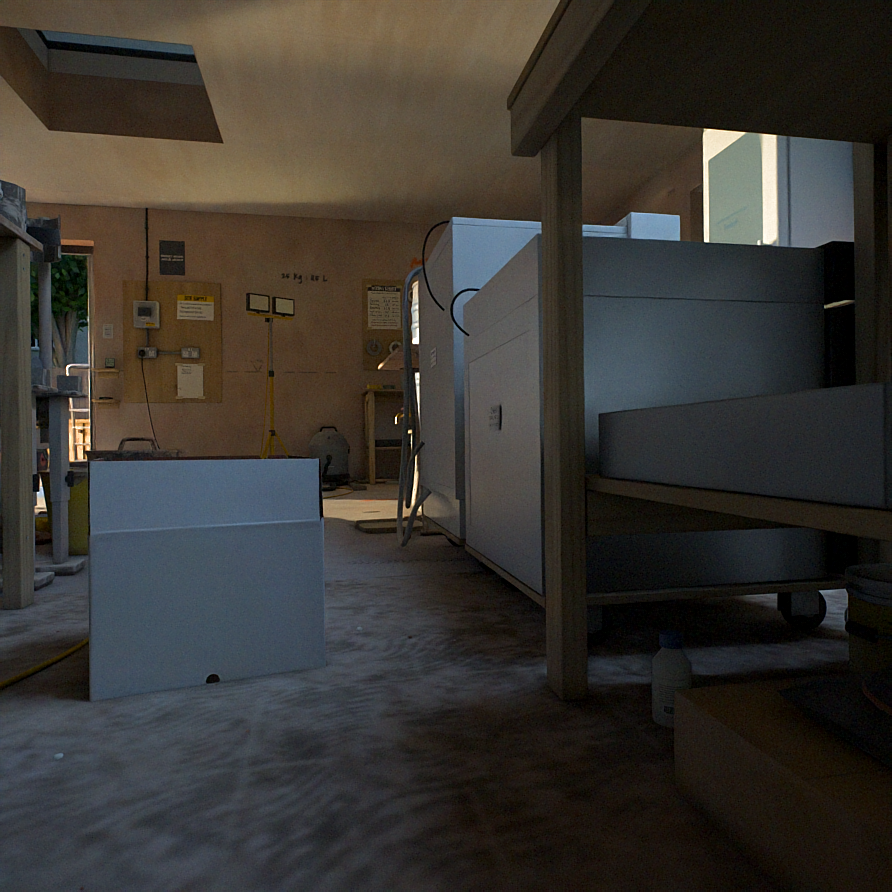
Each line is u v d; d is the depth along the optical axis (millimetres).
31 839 578
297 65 3522
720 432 600
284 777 680
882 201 1079
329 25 3189
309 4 3035
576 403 873
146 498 920
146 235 5594
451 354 1686
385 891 505
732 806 557
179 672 932
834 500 467
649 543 1073
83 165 4743
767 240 2812
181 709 859
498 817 603
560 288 869
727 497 574
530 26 3215
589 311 1053
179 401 5646
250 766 704
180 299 5648
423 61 3499
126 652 905
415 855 549
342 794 646
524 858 543
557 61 753
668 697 783
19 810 624
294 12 3090
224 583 957
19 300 1404
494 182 5142
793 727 561
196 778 680
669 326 1081
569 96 779
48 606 1422
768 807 511
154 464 929
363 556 2004
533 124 847
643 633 1172
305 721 817
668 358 1080
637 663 1015
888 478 425
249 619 971
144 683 914
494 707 853
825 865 453
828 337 1136
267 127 4207
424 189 5268
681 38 784
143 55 4329
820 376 1137
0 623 1289
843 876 438
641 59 826
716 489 608
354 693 907
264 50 3385
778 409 523
